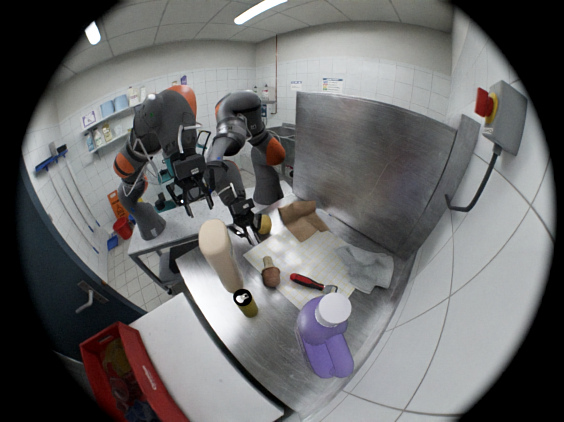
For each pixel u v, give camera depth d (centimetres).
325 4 60.9
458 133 25.7
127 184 56.9
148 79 117.5
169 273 116.9
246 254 64.2
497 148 8.9
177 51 117.9
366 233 71.4
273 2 57.9
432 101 89.8
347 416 10.5
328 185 75.9
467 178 26.3
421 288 29.6
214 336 44.1
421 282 31.9
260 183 112.7
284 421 19.2
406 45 69.7
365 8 51.7
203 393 22.8
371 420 6.5
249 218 57.8
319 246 67.8
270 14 87.7
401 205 52.8
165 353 30.1
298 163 83.2
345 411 12.2
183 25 71.4
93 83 54.3
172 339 34.9
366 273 55.3
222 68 183.5
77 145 78.9
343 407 13.9
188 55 133.7
